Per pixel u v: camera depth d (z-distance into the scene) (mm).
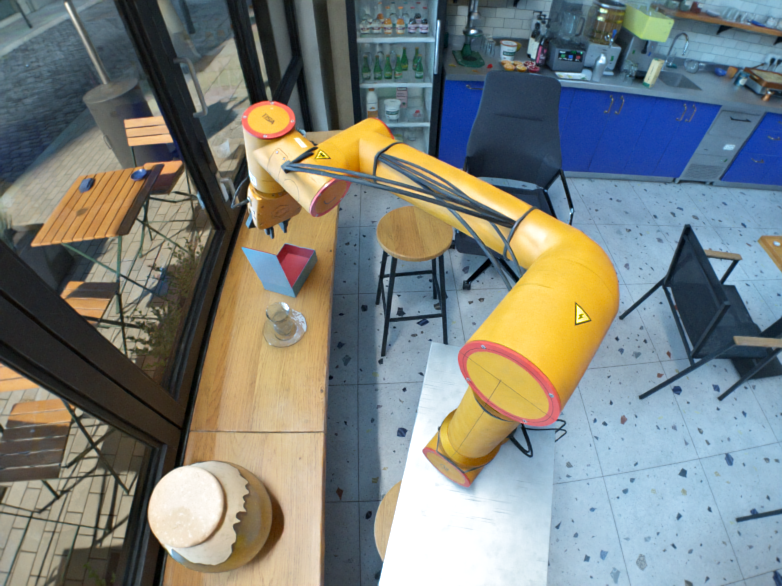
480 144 2076
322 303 1016
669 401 1943
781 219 2990
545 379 315
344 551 1522
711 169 3036
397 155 536
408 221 1664
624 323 2260
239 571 634
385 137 564
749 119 2610
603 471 1729
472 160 2100
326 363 913
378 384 2013
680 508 1601
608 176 3159
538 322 343
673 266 1790
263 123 522
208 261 991
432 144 2796
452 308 2310
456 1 2449
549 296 362
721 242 2750
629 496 1650
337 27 2568
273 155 527
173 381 780
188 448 773
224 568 545
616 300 389
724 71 2752
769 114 2546
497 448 658
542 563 727
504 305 382
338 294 2359
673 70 2719
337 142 550
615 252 2629
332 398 1960
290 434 805
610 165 2993
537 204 2212
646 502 1628
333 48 2696
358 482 1709
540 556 736
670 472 1709
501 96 1955
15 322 384
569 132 2739
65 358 463
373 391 1989
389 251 1563
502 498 814
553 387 318
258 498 607
